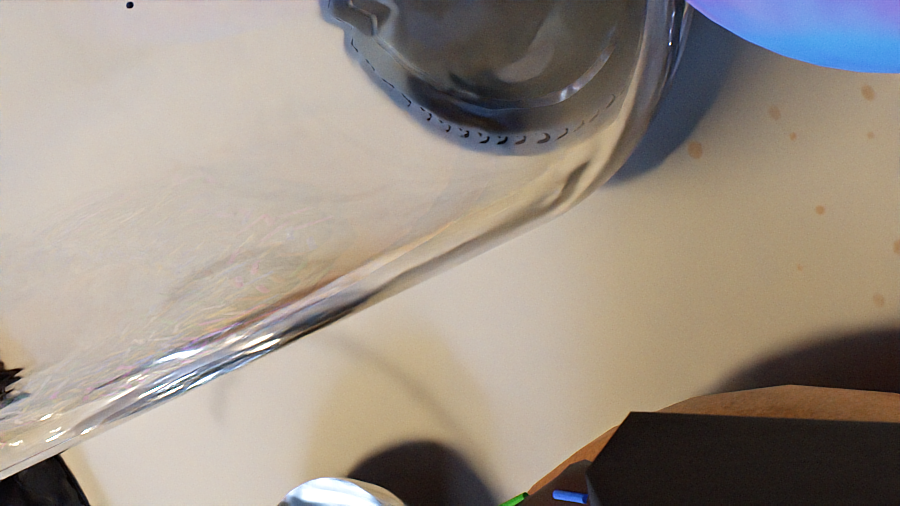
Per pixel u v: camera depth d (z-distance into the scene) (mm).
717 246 193
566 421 218
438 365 232
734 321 194
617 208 202
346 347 245
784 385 177
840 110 177
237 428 270
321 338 249
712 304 196
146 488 295
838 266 182
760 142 185
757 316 192
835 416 165
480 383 227
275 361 258
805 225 184
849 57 134
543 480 192
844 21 130
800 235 184
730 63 185
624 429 59
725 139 188
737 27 137
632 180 199
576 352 213
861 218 178
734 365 196
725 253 192
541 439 222
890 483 54
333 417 252
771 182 185
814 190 182
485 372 226
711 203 192
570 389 216
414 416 239
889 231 176
